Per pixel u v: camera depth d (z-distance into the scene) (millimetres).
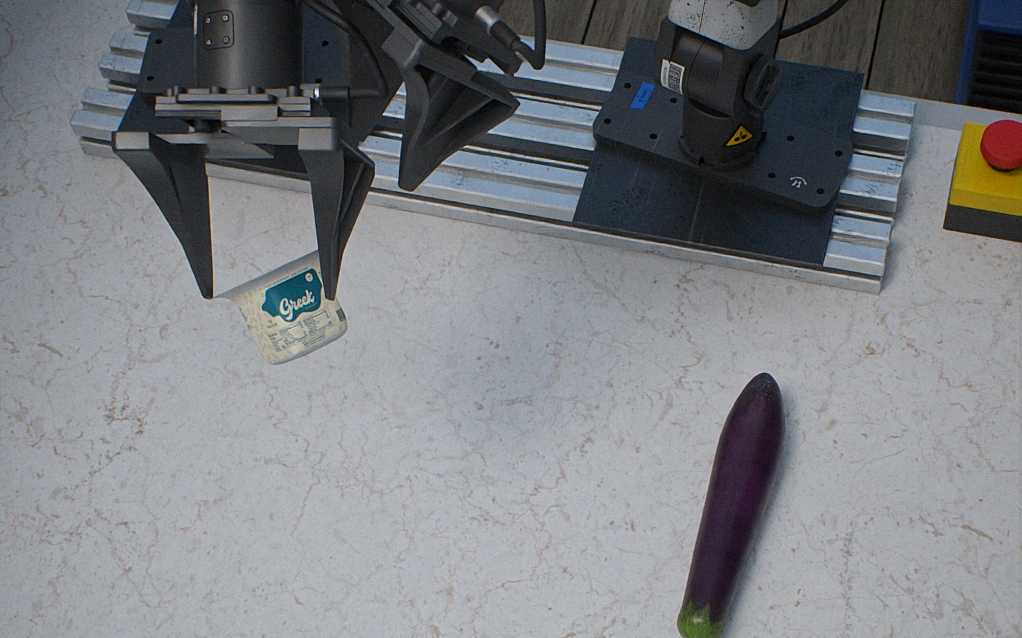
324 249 896
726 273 1305
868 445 1226
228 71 851
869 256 1257
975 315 1276
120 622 1183
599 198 1287
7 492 1238
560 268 1314
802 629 1159
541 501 1215
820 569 1180
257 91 837
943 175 1342
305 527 1213
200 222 914
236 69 850
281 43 858
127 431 1259
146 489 1234
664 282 1303
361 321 1298
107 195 1368
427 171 904
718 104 1185
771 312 1285
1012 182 1268
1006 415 1233
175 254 1336
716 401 1249
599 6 2545
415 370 1274
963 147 1286
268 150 914
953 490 1205
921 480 1210
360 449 1243
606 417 1247
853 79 1333
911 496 1204
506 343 1282
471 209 1325
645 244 1305
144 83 1349
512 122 1334
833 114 1317
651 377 1262
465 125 893
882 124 1318
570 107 1339
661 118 1309
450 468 1232
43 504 1231
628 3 2545
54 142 1397
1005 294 1284
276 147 1325
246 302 931
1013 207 1271
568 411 1251
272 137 860
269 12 853
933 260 1302
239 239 1341
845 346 1268
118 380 1281
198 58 862
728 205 1278
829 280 1287
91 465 1246
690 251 1298
